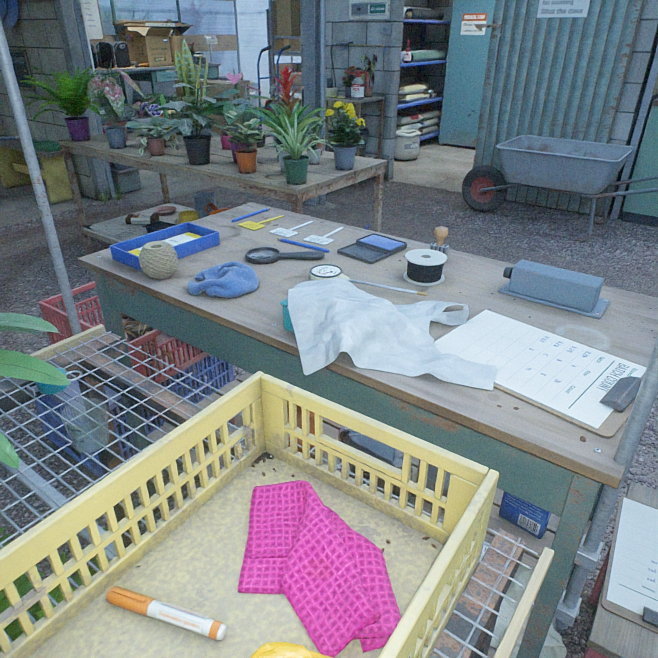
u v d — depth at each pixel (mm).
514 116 4409
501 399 788
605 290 1121
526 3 4047
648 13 3673
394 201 4756
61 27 4078
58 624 532
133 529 586
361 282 1119
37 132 4913
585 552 750
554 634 1068
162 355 1731
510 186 4098
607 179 3626
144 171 5720
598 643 922
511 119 4433
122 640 527
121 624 542
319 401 652
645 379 613
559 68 4081
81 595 548
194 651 518
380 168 2740
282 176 2450
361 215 4393
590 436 717
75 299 3004
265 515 657
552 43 4044
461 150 6773
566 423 740
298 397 670
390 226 4148
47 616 520
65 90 3033
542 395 789
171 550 619
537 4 4006
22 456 1900
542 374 837
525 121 4374
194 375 1953
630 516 1157
